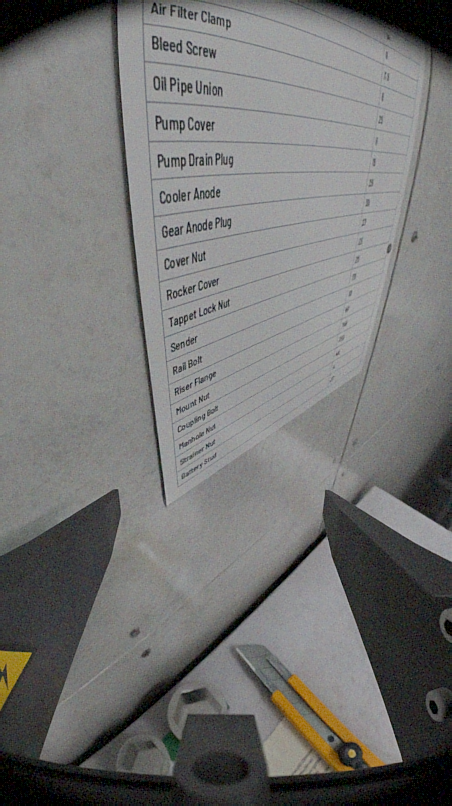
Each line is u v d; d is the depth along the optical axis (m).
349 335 0.272
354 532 0.098
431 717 0.063
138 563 0.215
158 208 0.121
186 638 0.332
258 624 0.392
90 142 0.098
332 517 0.113
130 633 0.248
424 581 0.071
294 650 0.369
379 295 0.279
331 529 0.114
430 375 0.548
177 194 0.124
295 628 0.387
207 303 0.157
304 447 0.315
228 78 0.114
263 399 0.226
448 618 0.058
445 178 0.278
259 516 0.314
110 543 0.113
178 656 0.341
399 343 0.370
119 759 0.260
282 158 0.148
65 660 0.086
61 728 0.247
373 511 0.514
